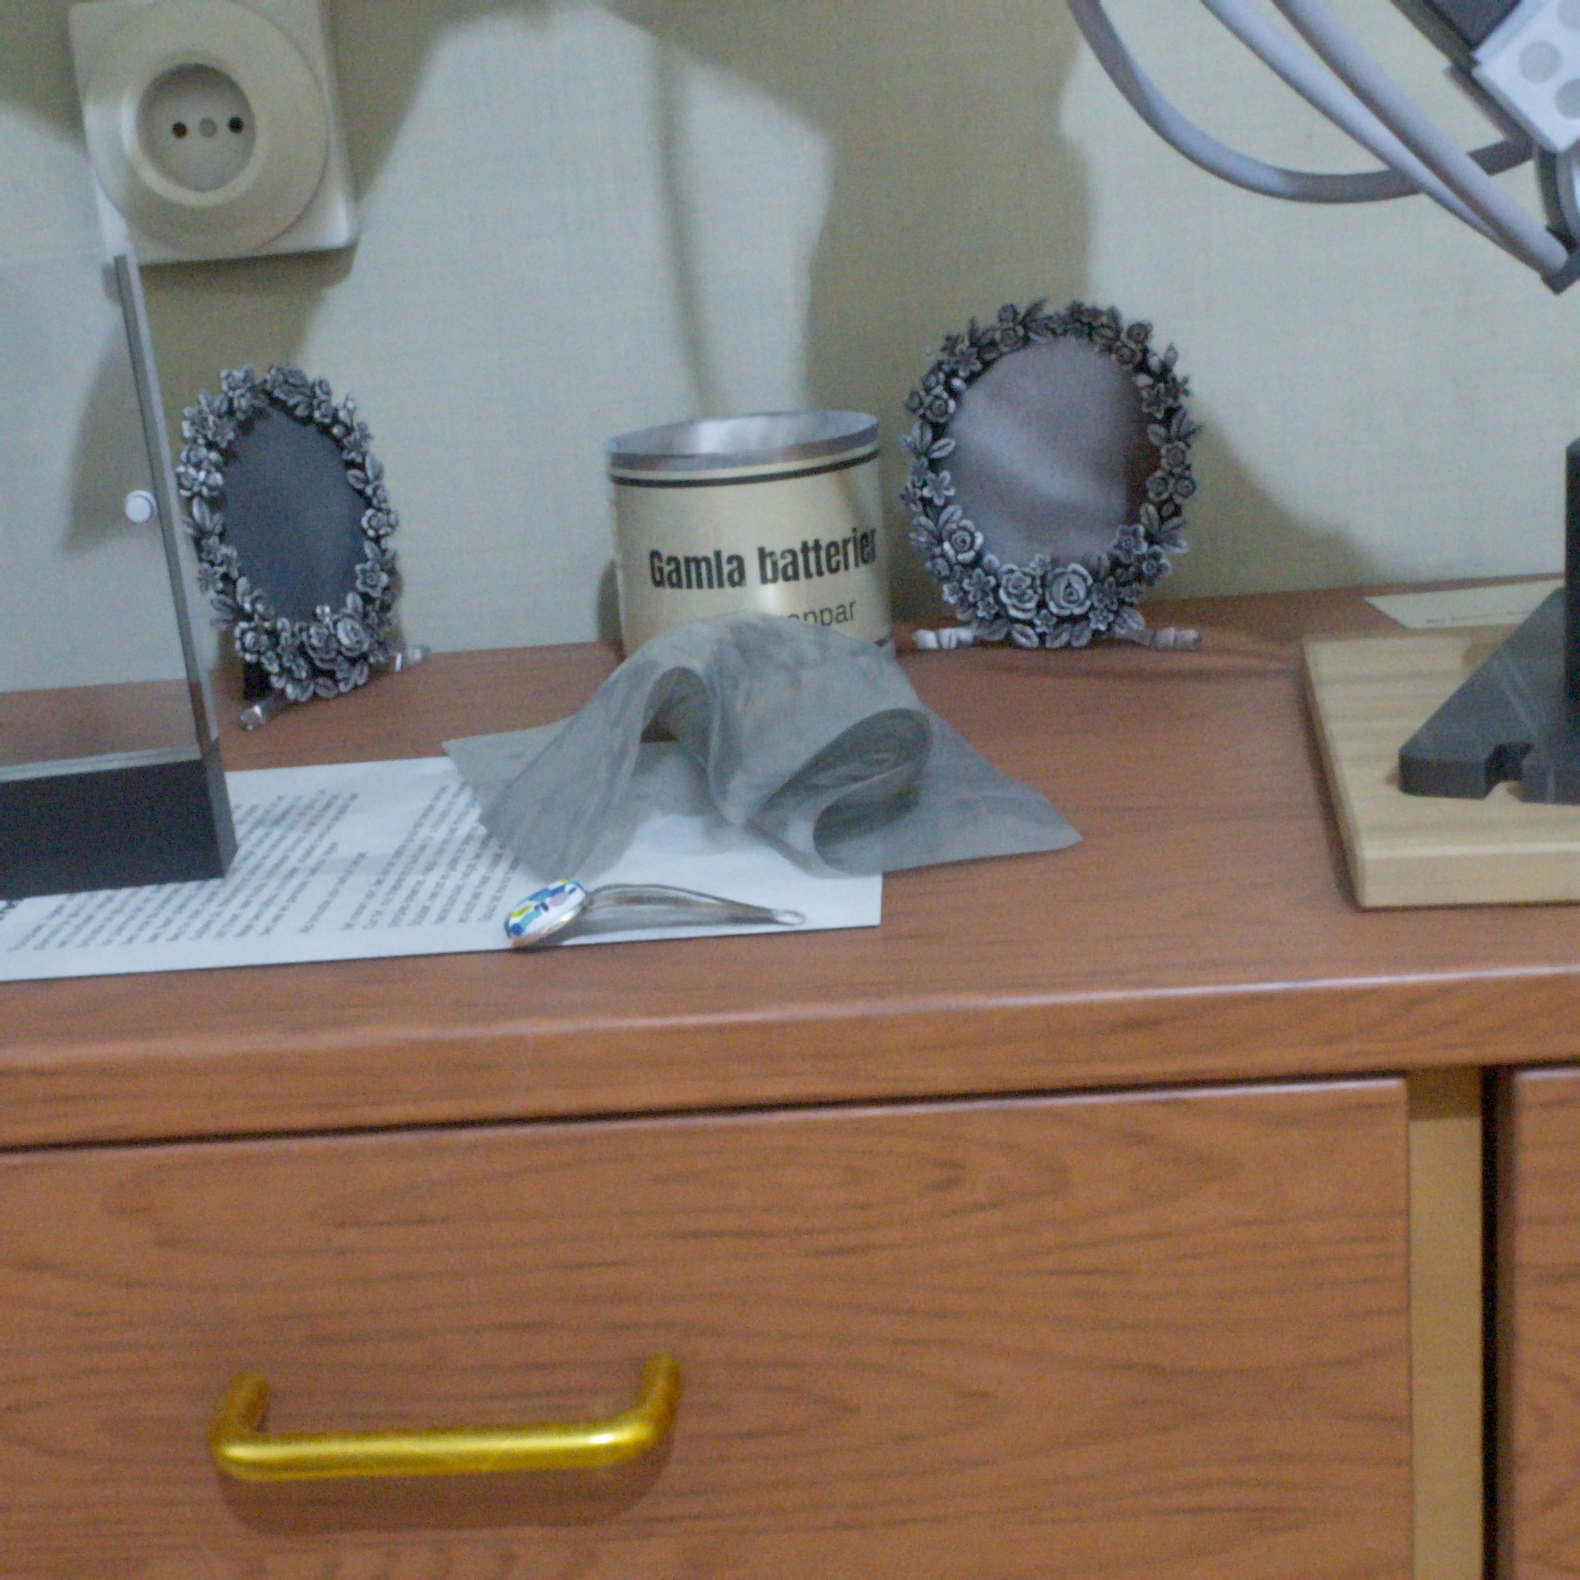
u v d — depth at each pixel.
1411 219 0.786
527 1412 0.509
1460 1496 0.521
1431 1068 0.493
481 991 0.498
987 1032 0.473
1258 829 0.557
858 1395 0.503
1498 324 0.794
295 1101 0.487
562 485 0.830
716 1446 0.508
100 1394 0.514
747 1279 0.496
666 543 0.717
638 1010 0.480
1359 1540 0.505
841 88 0.786
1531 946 0.470
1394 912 0.496
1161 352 0.804
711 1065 0.479
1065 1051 0.473
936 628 0.797
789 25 0.781
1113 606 0.738
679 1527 0.515
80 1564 0.527
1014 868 0.545
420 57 0.791
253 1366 0.510
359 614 0.785
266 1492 0.519
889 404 0.814
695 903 0.515
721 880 0.552
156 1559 0.525
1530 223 0.509
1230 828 0.560
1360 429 0.807
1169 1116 0.480
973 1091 0.478
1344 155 0.782
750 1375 0.503
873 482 0.732
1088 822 0.574
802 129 0.790
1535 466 0.807
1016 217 0.794
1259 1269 0.488
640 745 0.677
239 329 0.821
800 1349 0.500
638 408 0.820
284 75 0.771
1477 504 0.812
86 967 0.531
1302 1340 0.492
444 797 0.642
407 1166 0.494
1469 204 0.501
